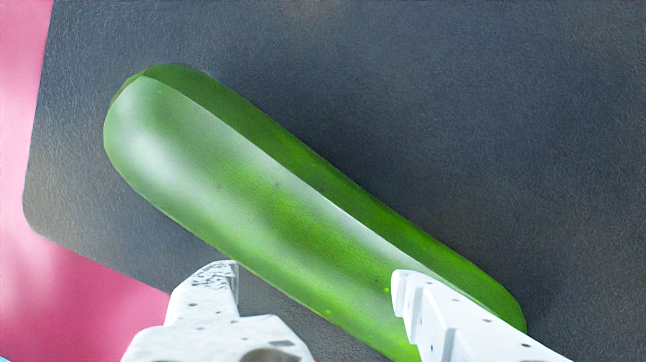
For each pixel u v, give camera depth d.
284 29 0.173
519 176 0.160
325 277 0.137
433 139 0.165
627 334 0.158
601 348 0.161
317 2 0.169
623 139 0.150
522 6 0.152
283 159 0.139
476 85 0.159
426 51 0.162
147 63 0.190
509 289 0.166
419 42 0.162
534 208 0.160
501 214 0.163
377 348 0.143
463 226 0.167
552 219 0.159
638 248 0.153
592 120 0.151
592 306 0.160
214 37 0.181
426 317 0.099
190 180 0.133
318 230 0.136
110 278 0.214
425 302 0.100
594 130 0.152
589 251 0.157
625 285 0.156
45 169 0.211
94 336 0.222
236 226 0.137
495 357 0.074
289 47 0.174
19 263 0.228
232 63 0.180
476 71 0.158
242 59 0.179
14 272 0.230
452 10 0.157
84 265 0.217
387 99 0.167
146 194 0.140
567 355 0.164
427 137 0.166
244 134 0.136
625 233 0.154
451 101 0.162
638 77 0.146
